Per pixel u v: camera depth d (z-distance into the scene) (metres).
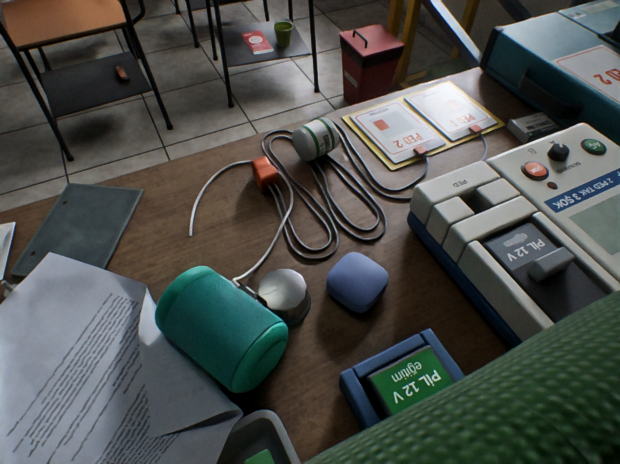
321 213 0.532
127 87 1.774
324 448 0.366
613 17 0.706
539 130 0.612
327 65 2.216
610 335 0.074
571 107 0.592
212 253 0.493
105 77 1.819
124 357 0.414
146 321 0.411
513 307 0.387
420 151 0.591
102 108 1.975
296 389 0.397
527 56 0.641
